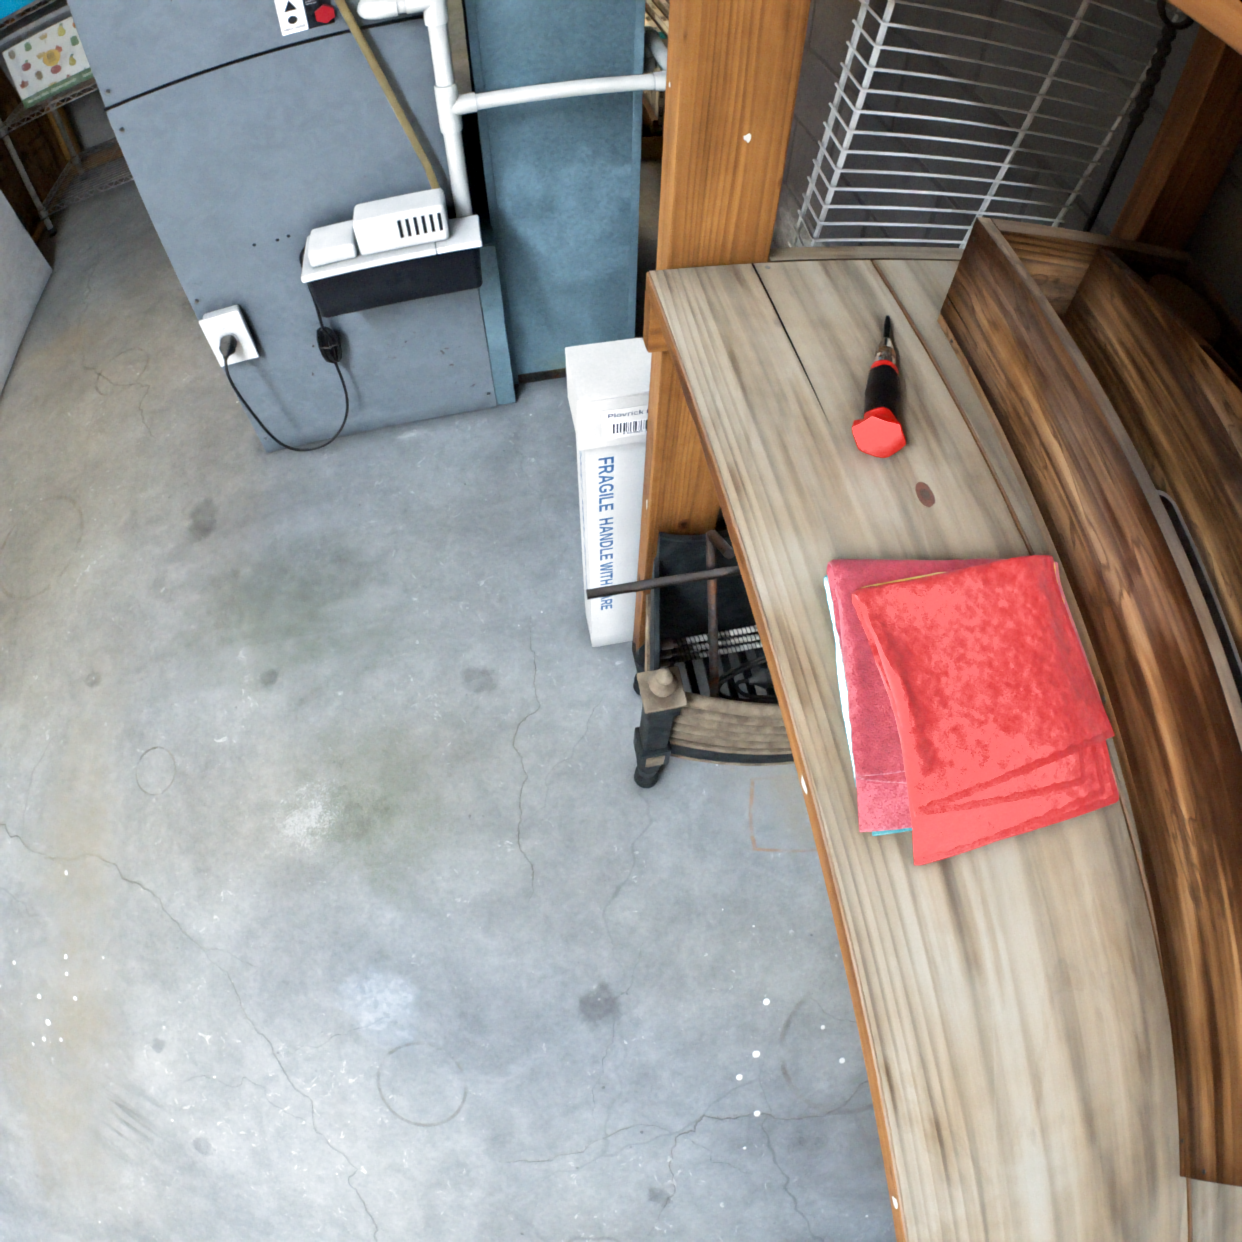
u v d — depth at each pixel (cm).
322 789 127.5
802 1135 101.9
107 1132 96.8
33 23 165.2
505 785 128.2
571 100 105.5
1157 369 45.3
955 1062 34.8
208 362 172.7
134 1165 94.5
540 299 144.9
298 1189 96.3
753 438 52.4
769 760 112.3
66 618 141.8
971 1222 30.2
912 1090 34.3
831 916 118.0
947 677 41.6
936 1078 34.5
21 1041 102.4
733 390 54.3
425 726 132.6
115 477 157.8
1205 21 7.1
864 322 57.9
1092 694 43.1
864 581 45.1
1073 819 40.6
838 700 44.2
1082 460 42.8
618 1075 107.4
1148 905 38.0
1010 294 46.7
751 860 122.5
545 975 114.6
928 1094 34.1
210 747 130.3
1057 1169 31.0
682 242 58.1
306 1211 94.5
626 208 128.1
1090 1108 32.5
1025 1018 35.6
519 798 127.2
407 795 127.3
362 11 76.0
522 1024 111.1
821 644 45.7
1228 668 32.3
